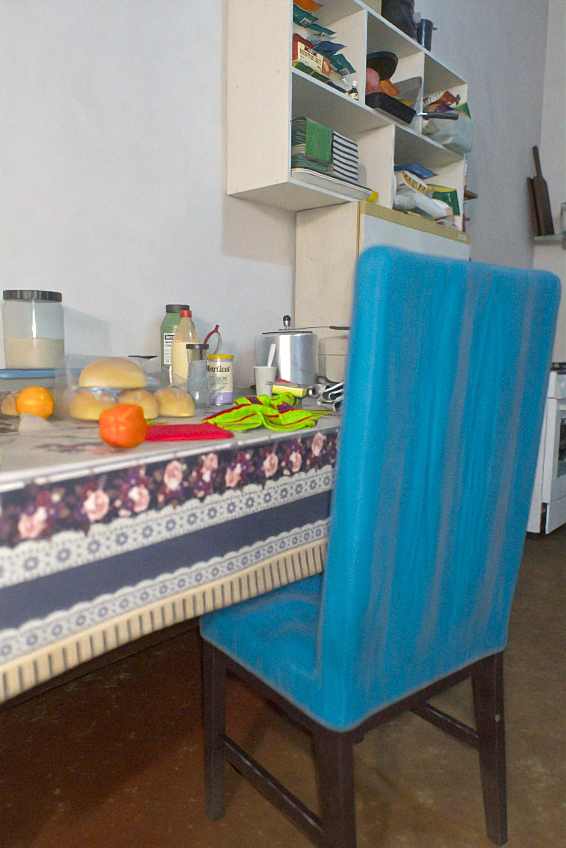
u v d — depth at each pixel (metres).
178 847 1.212
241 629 1.127
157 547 0.956
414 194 2.555
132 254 1.900
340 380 2.337
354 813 0.967
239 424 1.343
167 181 1.972
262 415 1.324
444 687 1.119
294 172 2.005
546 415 3.073
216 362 1.799
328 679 0.933
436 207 2.707
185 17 1.966
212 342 2.007
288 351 2.125
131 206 1.882
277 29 1.954
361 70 2.228
